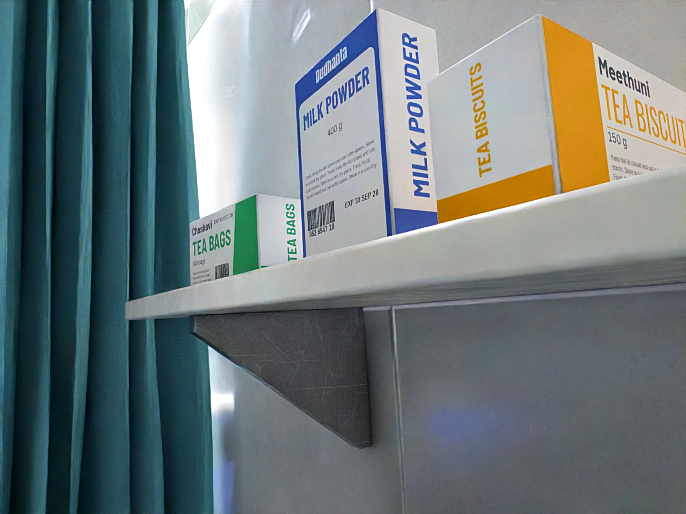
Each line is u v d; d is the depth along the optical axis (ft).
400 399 1.579
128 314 1.595
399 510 1.569
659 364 0.973
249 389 2.487
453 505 1.389
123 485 2.202
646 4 1.010
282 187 2.259
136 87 2.648
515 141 0.499
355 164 1.011
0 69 2.178
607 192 0.362
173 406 2.653
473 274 0.462
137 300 1.507
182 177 2.623
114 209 2.453
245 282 0.871
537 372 1.188
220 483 2.760
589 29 1.106
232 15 2.796
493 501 1.281
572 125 0.488
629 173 0.548
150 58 2.505
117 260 2.396
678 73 0.959
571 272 0.419
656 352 0.978
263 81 2.449
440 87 0.590
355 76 1.017
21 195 2.252
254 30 2.550
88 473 2.361
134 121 2.628
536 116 0.480
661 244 0.332
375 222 0.948
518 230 0.422
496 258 0.440
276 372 1.494
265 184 2.401
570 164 0.475
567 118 0.484
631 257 0.349
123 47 2.507
